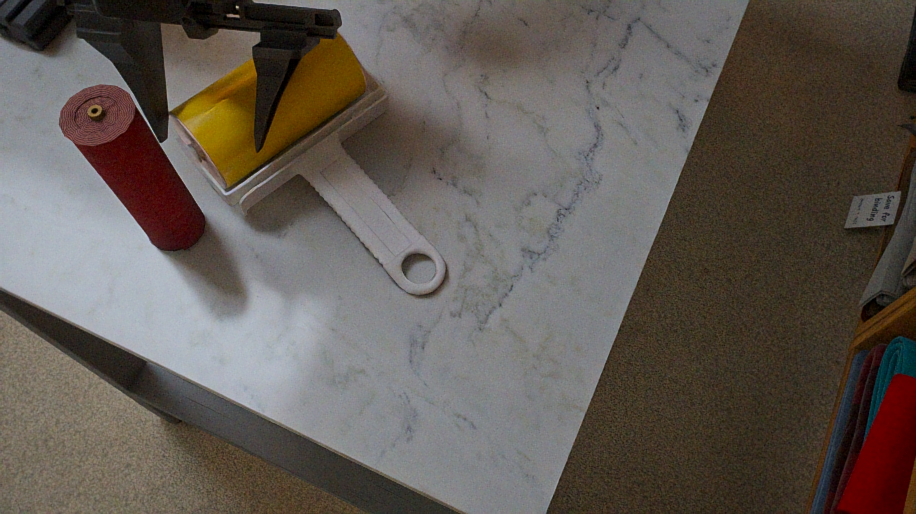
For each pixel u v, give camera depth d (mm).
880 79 1535
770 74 1539
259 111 492
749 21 1598
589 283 524
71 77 598
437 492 464
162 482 1189
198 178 559
